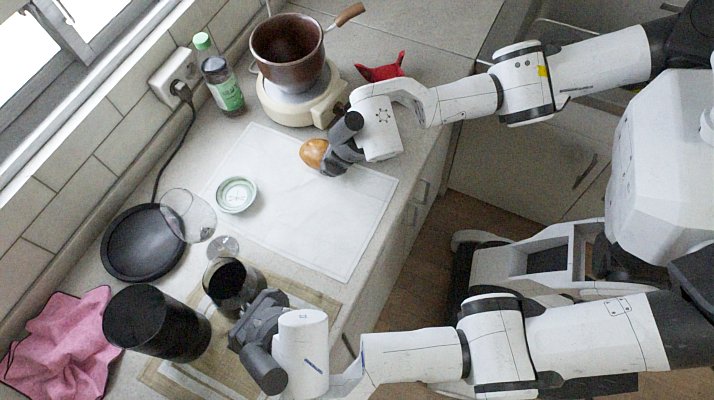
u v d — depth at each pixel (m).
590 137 1.211
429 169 1.267
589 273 1.710
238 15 1.109
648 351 0.474
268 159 1.015
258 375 0.519
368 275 0.881
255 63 1.158
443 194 1.876
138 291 0.706
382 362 0.549
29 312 0.857
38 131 0.781
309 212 0.947
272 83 0.957
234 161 1.018
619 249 0.696
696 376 1.522
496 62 0.716
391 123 0.706
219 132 1.060
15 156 0.758
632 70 0.663
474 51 1.137
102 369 0.805
